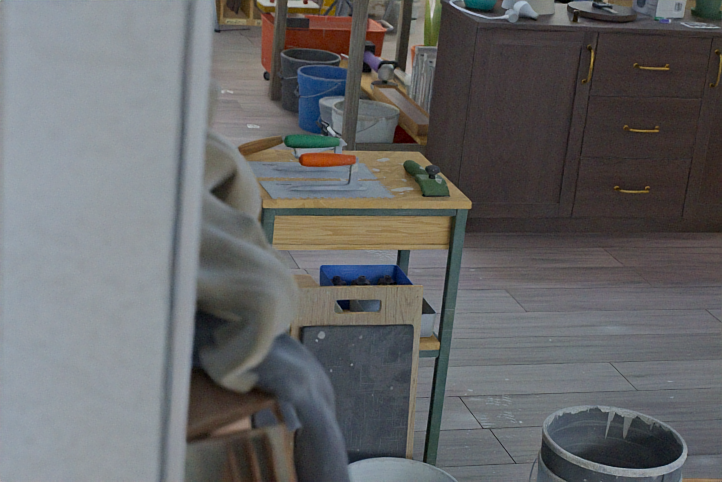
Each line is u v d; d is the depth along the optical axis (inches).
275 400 53.75
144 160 44.57
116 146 44.20
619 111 224.18
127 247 45.34
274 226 131.17
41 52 42.71
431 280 205.38
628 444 137.28
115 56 43.30
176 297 45.98
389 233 134.30
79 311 45.62
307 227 132.02
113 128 44.00
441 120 228.71
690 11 237.78
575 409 136.30
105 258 45.27
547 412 169.54
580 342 189.73
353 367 134.86
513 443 161.48
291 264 206.05
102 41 43.06
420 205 132.74
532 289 205.82
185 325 46.34
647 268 218.36
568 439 136.86
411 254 214.41
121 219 44.99
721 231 237.43
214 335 56.43
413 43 350.00
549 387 175.98
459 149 221.37
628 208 230.14
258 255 56.64
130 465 47.80
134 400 47.08
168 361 46.94
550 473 129.58
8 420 46.19
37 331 45.48
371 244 134.15
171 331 46.67
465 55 218.96
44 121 43.39
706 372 184.54
